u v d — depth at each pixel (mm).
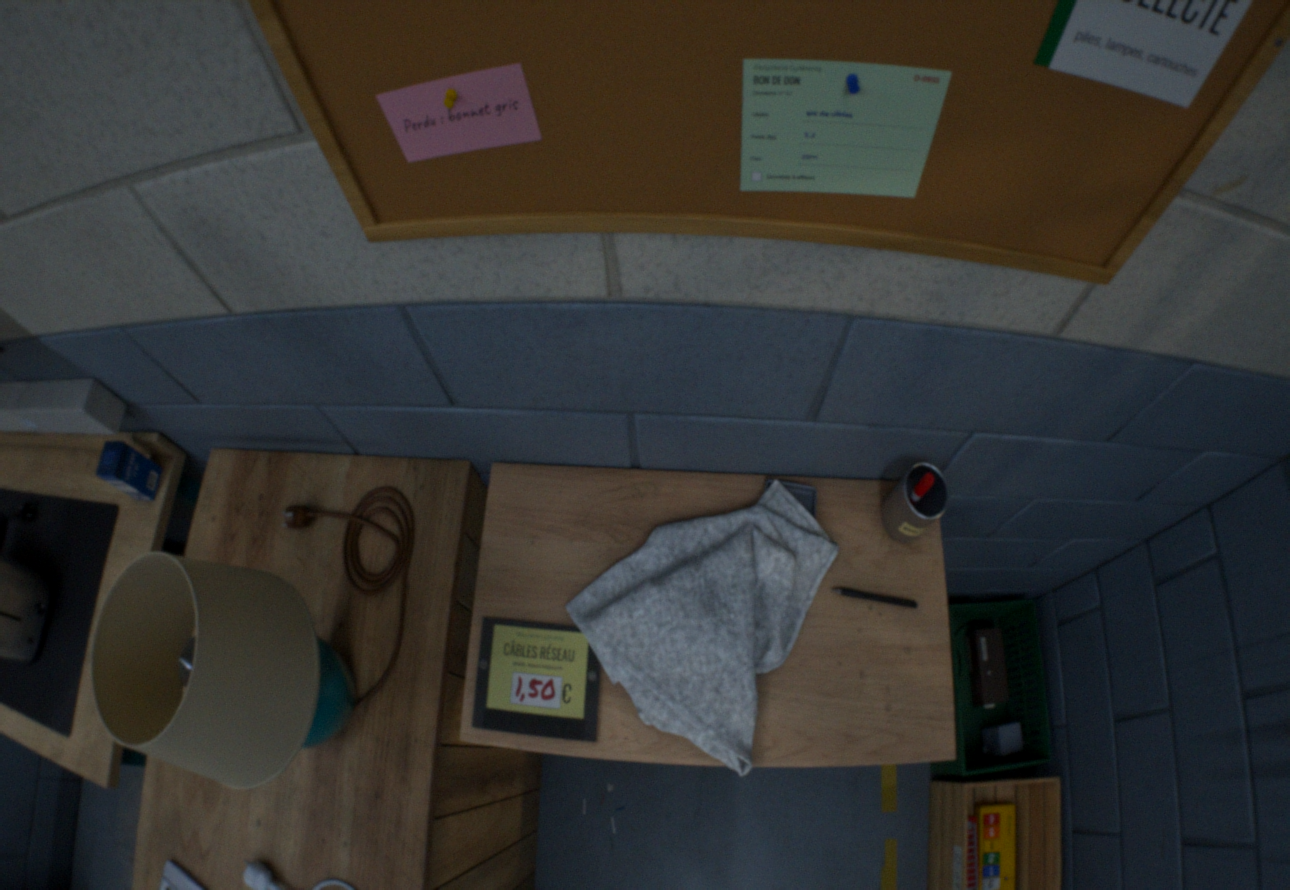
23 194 403
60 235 463
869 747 759
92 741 760
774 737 771
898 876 1435
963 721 1570
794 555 824
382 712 794
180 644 607
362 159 415
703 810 1533
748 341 627
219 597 499
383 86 360
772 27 320
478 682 804
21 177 384
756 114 375
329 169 435
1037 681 1422
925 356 618
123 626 496
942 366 630
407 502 903
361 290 575
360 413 816
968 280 507
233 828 725
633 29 329
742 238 498
